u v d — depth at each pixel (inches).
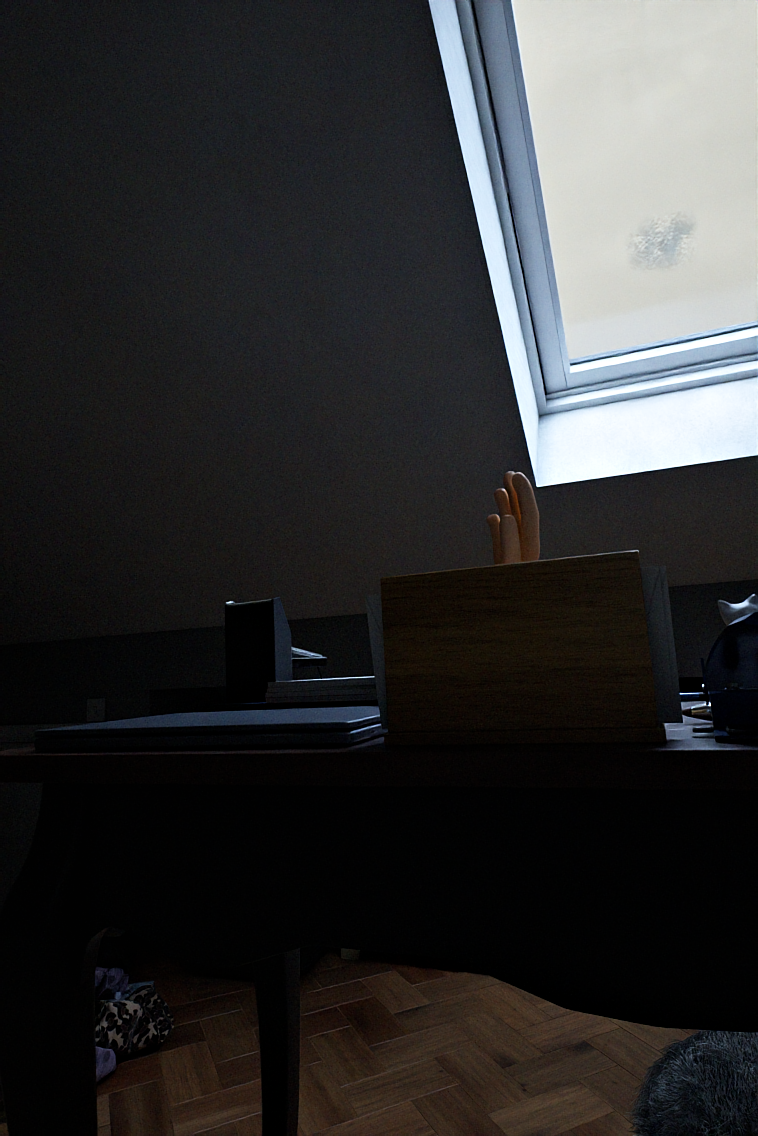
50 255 59.87
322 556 81.41
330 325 59.80
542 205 63.70
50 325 65.07
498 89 57.96
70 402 71.43
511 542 24.24
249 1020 69.04
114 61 48.30
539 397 75.69
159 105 49.79
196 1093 57.27
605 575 18.33
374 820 20.56
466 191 50.16
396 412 65.00
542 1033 63.69
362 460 69.91
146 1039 63.50
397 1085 56.89
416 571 80.31
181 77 48.25
